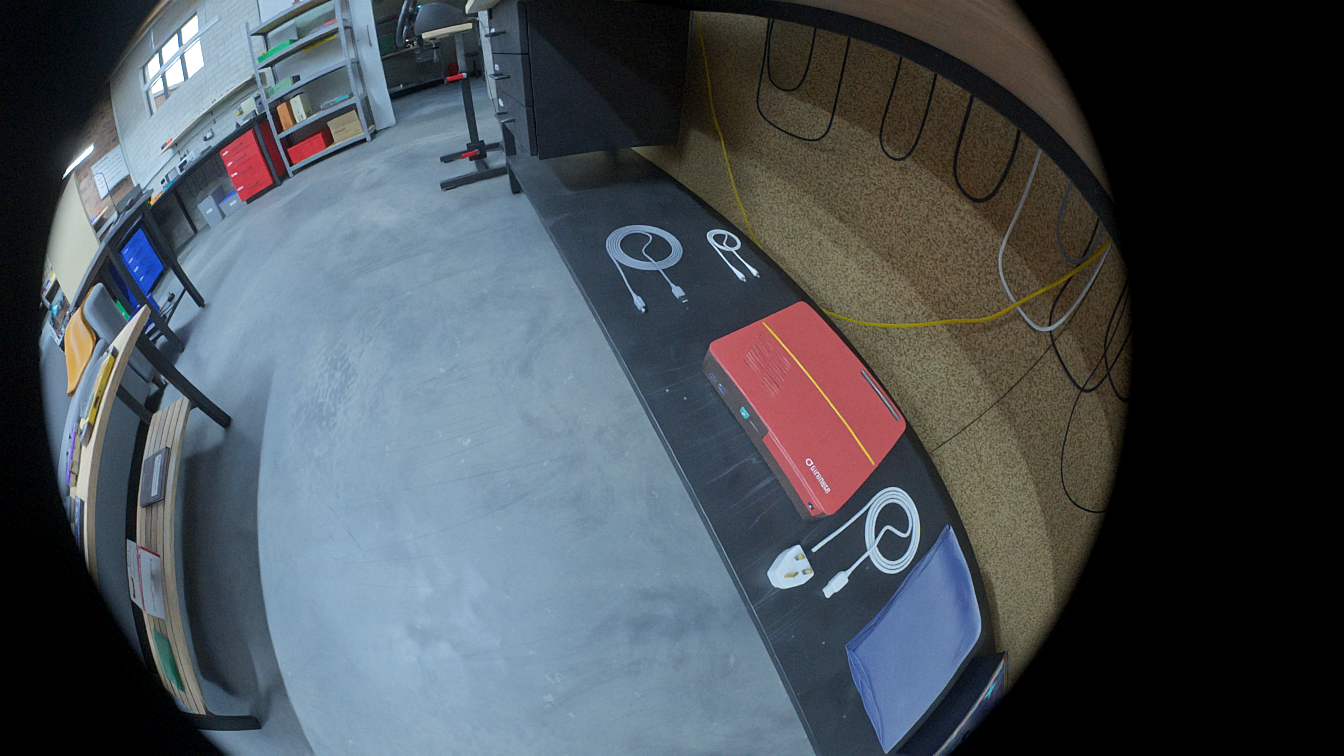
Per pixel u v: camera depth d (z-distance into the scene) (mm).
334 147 2080
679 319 569
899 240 415
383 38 3463
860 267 526
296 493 501
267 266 1074
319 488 518
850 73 350
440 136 1939
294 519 464
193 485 433
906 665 146
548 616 412
